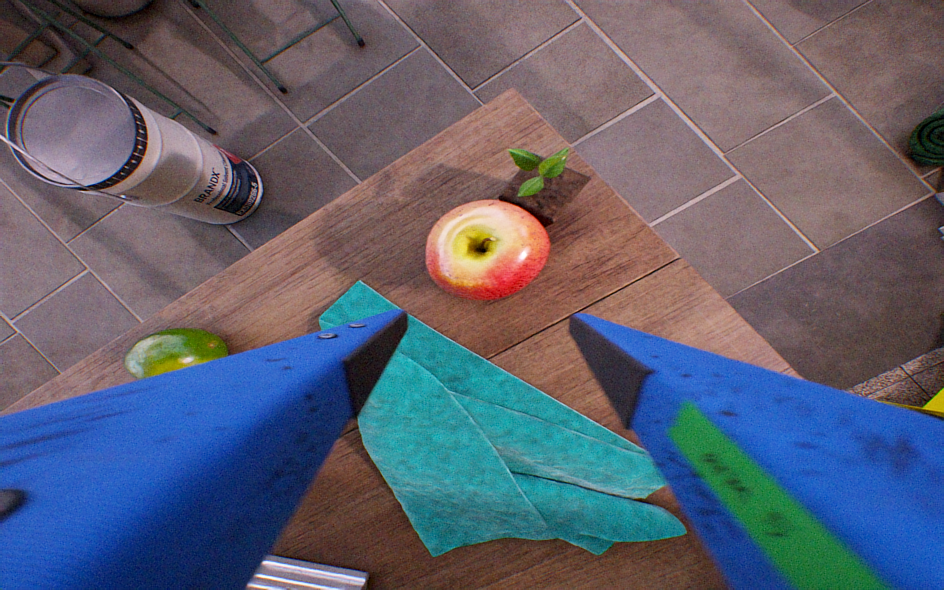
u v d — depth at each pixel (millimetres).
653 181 1007
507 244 160
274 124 1091
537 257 168
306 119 1080
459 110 1037
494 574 255
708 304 223
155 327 260
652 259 223
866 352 999
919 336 982
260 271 248
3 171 1192
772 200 984
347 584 250
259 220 1127
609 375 66
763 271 1004
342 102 1065
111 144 728
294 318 249
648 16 967
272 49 1069
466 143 227
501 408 232
